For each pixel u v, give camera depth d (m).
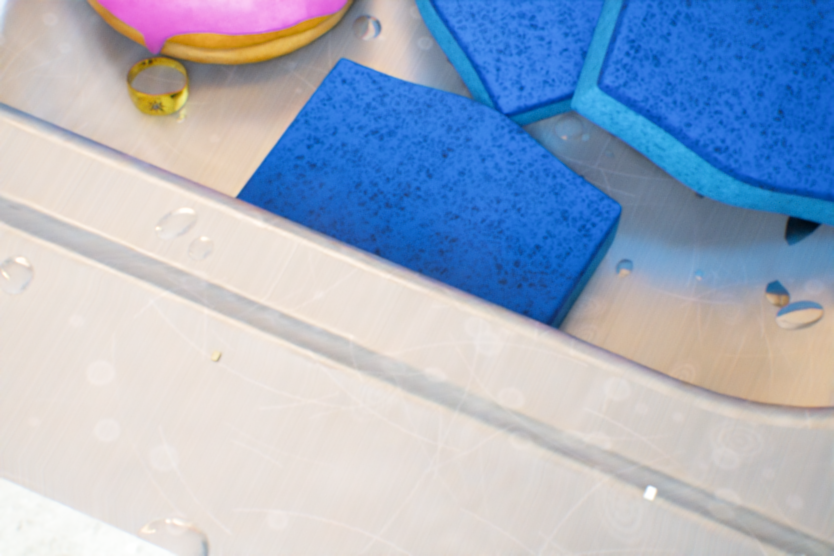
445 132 0.521
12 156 0.371
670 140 0.502
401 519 0.331
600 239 0.507
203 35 0.535
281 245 0.363
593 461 0.337
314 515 0.331
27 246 0.353
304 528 0.330
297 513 0.331
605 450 0.343
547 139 0.550
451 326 0.355
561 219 0.509
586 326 0.522
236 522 0.330
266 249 0.362
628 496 0.333
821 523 0.339
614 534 0.330
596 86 0.496
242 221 0.365
